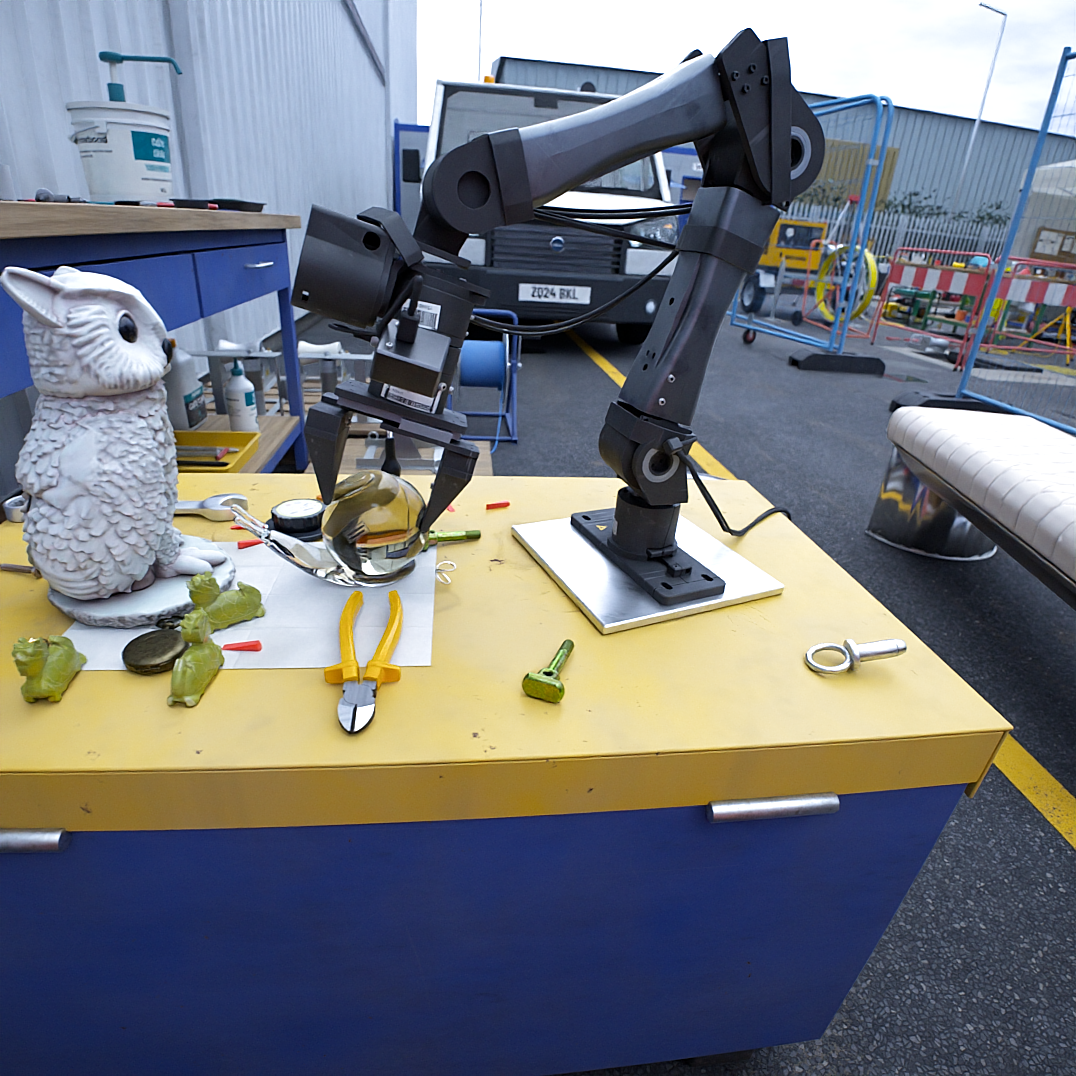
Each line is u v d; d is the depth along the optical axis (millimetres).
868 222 4597
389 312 380
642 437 550
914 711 465
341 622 496
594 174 447
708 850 477
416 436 474
